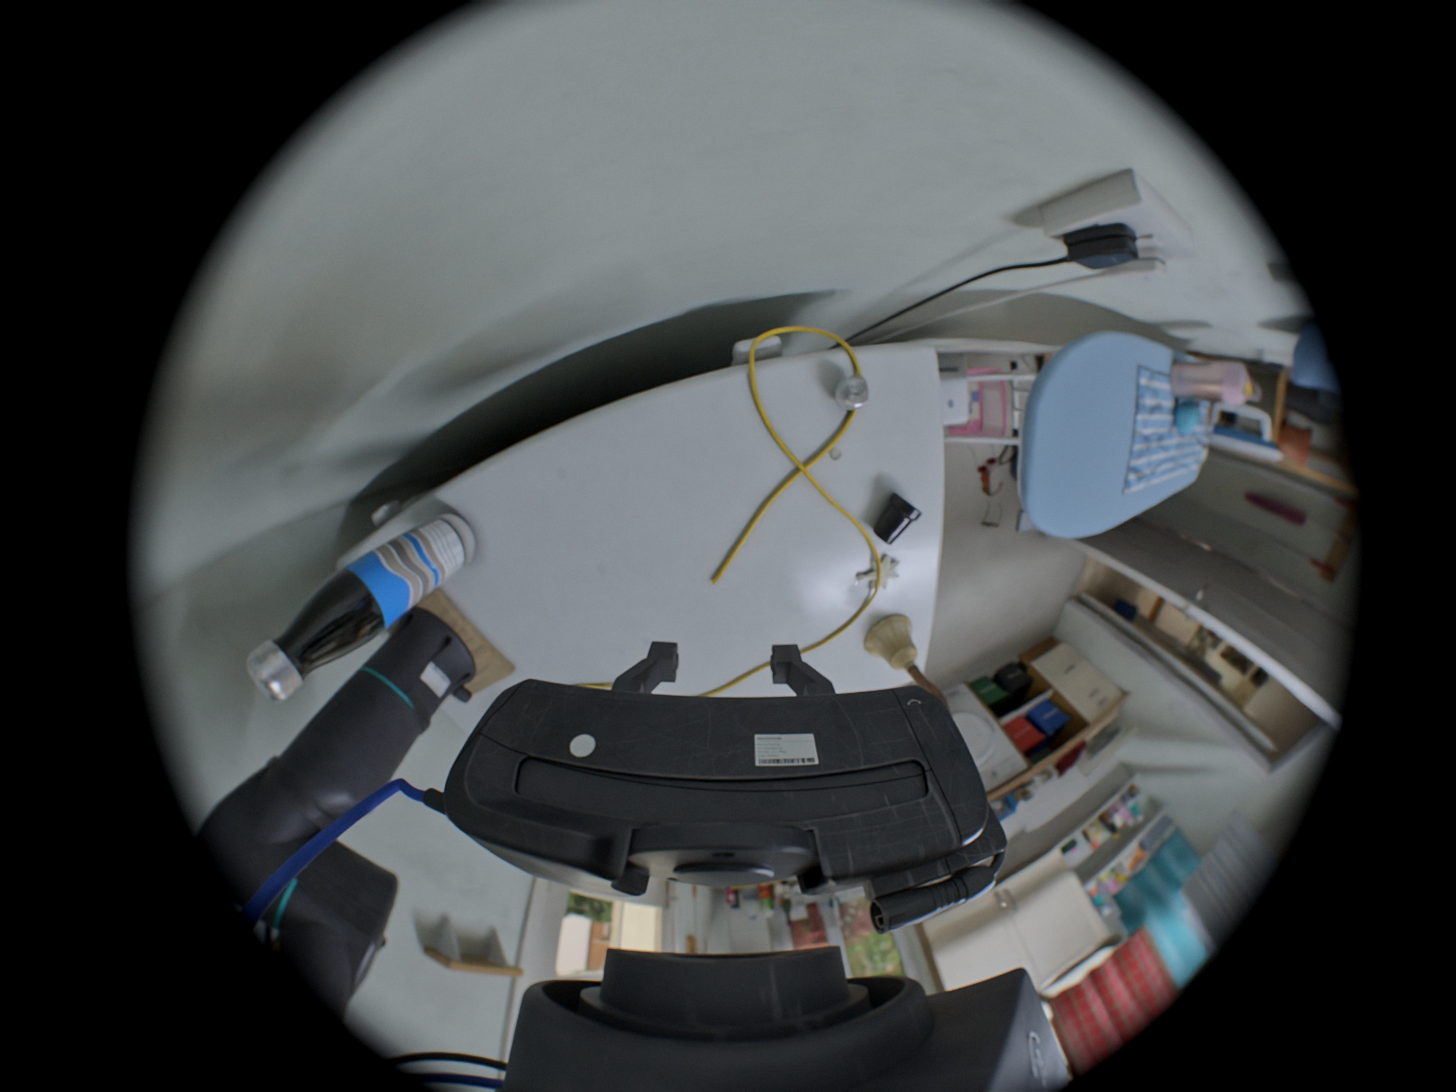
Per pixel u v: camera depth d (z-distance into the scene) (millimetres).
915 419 283
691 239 154
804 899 1305
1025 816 1237
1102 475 304
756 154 80
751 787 82
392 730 188
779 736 98
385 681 207
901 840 60
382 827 201
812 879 71
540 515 287
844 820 69
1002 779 1232
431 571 211
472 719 434
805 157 83
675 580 339
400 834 225
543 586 324
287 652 67
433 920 167
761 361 255
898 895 52
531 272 127
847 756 90
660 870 64
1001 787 1167
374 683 194
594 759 83
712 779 82
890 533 307
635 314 265
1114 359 218
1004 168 62
